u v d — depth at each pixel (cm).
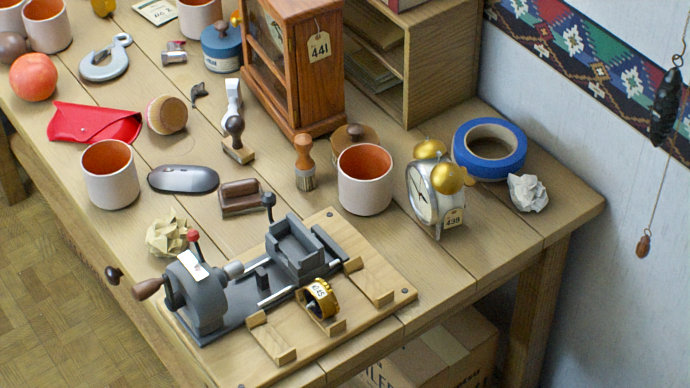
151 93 173.8
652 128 124.5
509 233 149.9
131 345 228.5
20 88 168.6
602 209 155.5
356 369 148.6
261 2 152.3
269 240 140.7
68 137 164.7
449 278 144.4
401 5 151.1
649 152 142.2
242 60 176.8
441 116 167.9
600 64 142.6
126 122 165.1
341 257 142.4
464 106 169.5
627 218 153.1
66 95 174.1
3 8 187.4
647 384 168.0
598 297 169.1
